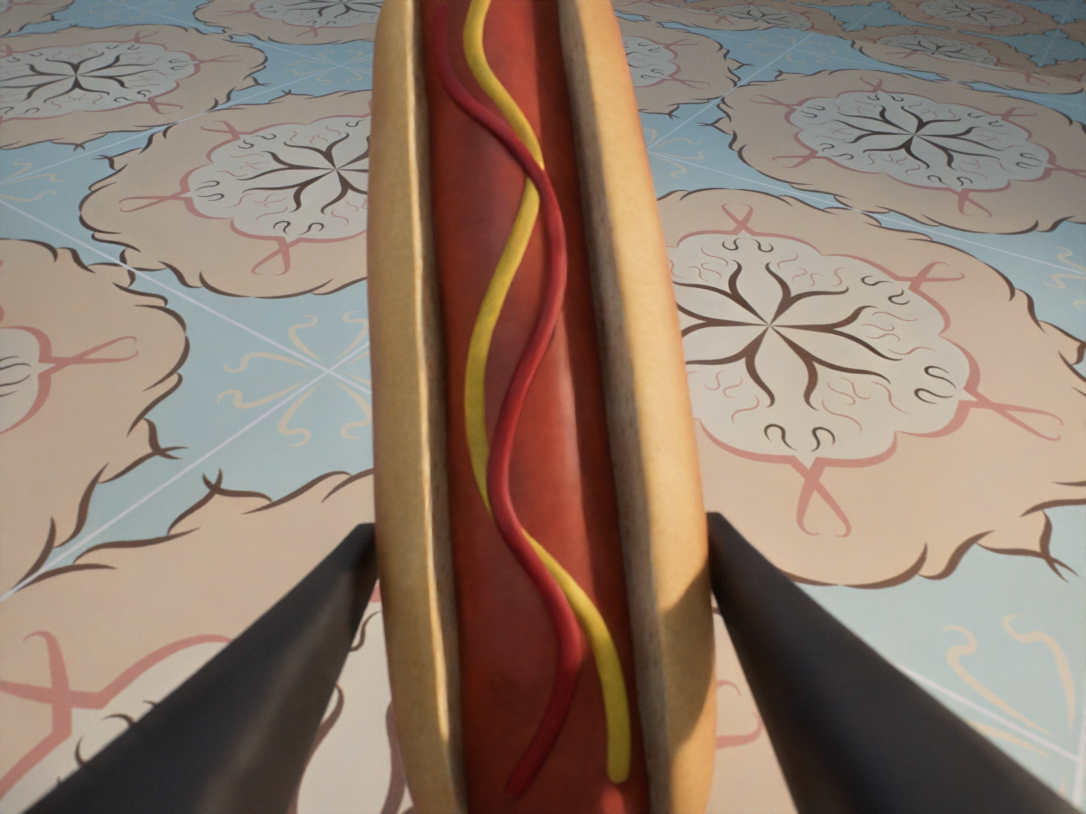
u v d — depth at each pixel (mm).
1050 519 209
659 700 92
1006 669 174
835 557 198
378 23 122
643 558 97
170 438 225
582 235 115
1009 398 249
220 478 213
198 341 262
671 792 88
